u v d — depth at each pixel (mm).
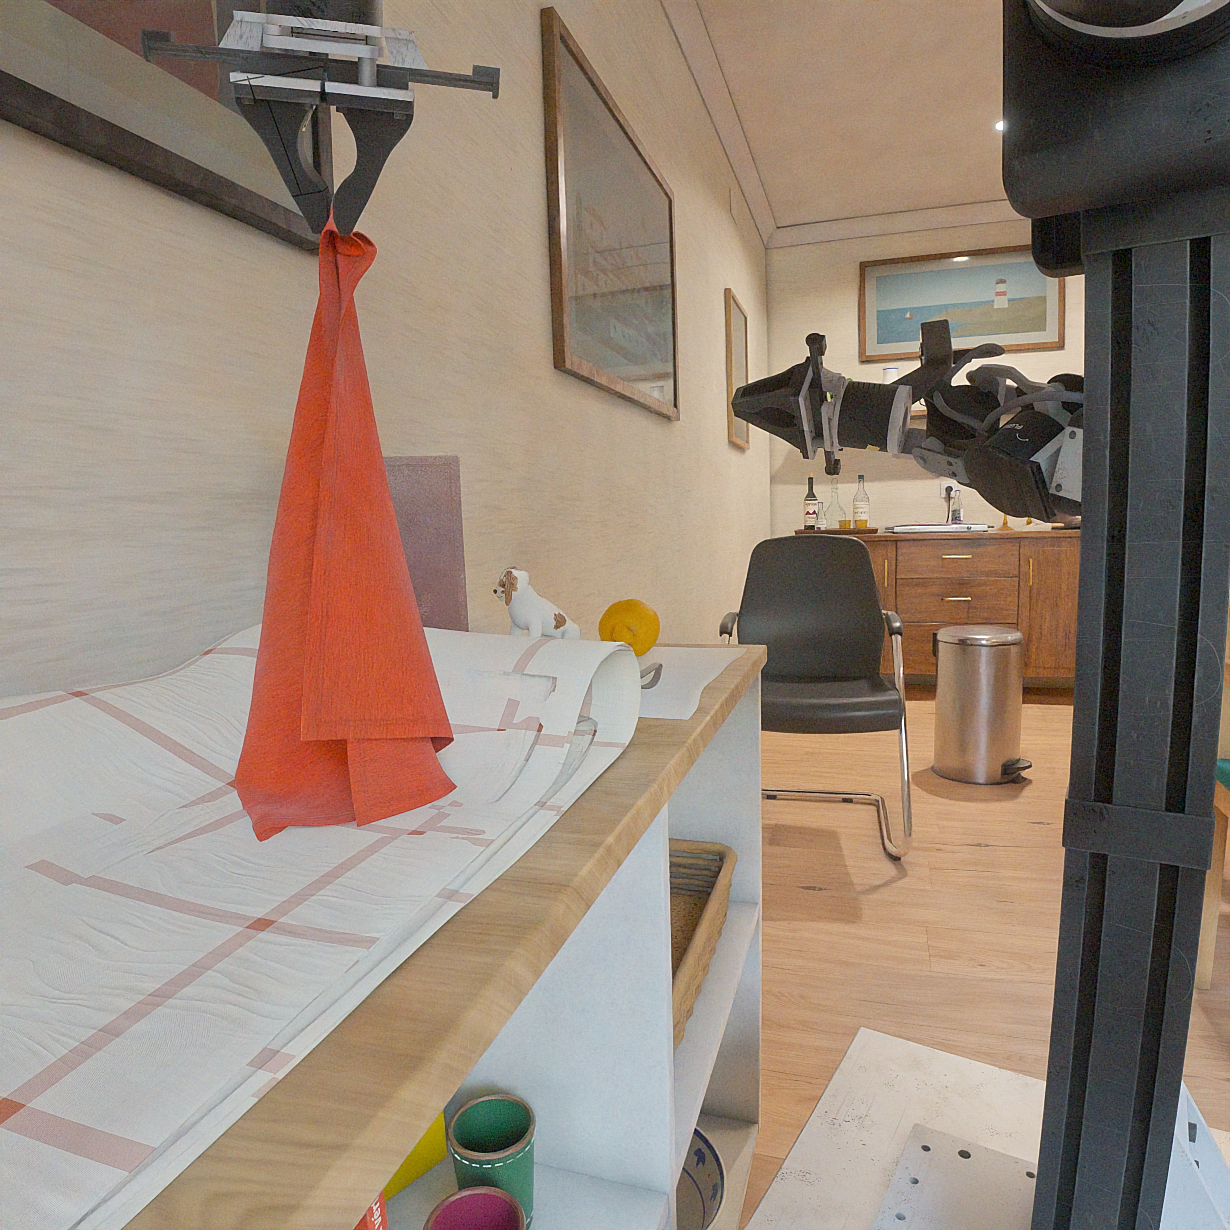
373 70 373
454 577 803
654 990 573
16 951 291
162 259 628
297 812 423
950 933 1740
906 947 1693
